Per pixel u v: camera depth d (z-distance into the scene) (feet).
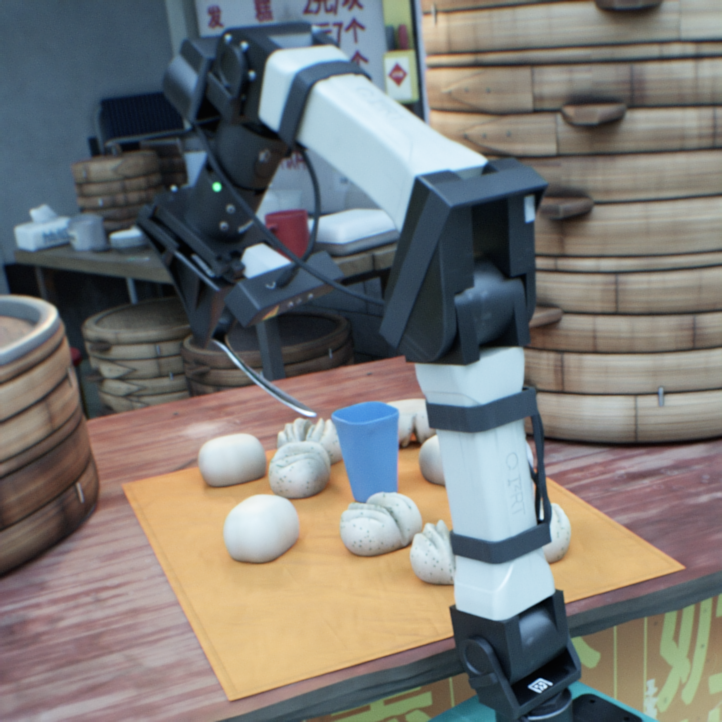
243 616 3.278
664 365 4.082
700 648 4.199
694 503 3.776
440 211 2.213
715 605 4.136
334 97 2.422
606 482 3.996
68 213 14.438
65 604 3.456
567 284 4.014
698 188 3.772
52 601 3.482
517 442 2.585
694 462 4.109
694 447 4.246
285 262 2.989
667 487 3.916
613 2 3.392
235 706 2.856
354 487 3.932
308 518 3.892
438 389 2.516
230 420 4.978
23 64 13.420
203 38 2.771
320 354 7.203
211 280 2.958
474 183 2.259
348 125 2.416
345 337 7.399
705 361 4.085
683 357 4.069
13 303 4.265
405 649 3.036
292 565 3.562
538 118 3.757
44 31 13.353
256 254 2.954
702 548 3.465
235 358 3.145
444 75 4.018
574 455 4.259
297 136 2.547
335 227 6.663
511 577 2.667
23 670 3.104
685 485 3.921
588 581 3.310
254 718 2.845
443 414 2.546
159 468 4.493
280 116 2.540
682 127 3.663
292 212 6.603
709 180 3.762
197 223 2.918
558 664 2.918
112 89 13.997
